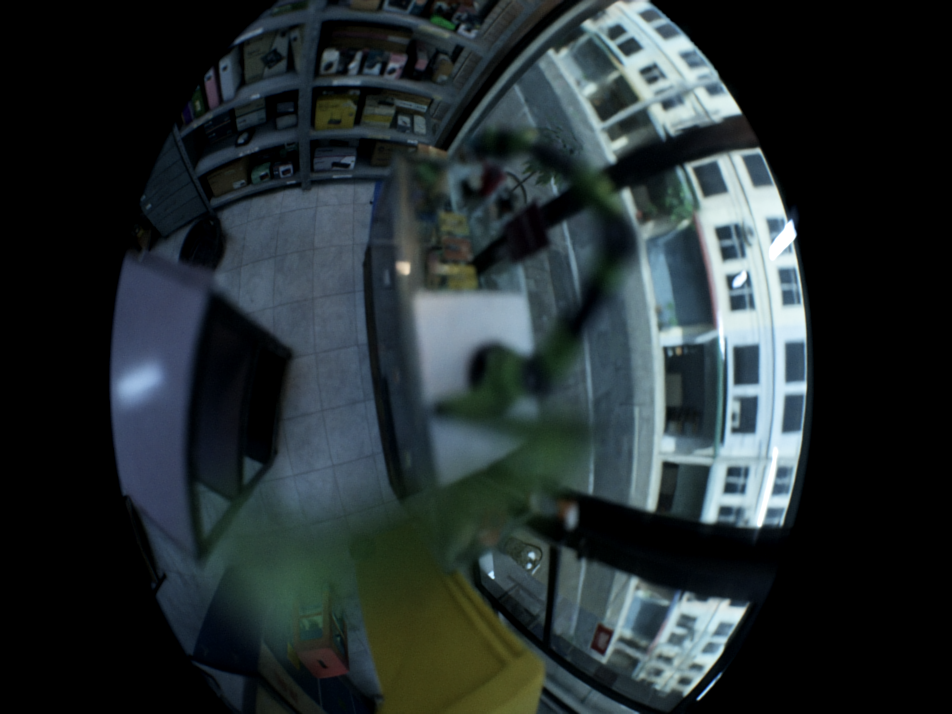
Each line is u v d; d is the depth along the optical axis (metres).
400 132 1.029
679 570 0.350
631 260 0.264
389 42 0.487
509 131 0.411
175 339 0.170
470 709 0.334
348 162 1.109
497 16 0.446
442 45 0.656
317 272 1.213
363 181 1.348
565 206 0.753
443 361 0.623
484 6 0.381
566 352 0.407
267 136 0.562
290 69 0.323
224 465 0.453
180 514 0.140
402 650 0.589
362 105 0.873
